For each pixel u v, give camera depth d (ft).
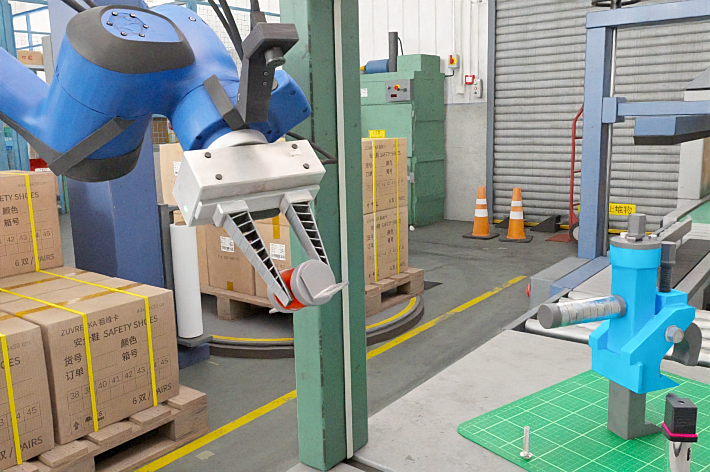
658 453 2.825
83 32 1.806
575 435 3.003
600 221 6.776
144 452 6.824
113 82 1.836
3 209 7.797
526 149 19.979
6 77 2.047
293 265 2.659
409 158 20.263
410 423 3.179
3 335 5.660
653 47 17.344
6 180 7.796
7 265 7.898
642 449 2.862
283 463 6.657
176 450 6.976
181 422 7.048
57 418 6.138
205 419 7.321
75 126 1.943
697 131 5.778
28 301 6.774
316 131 2.492
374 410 7.816
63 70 1.862
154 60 1.875
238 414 7.802
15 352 5.754
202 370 9.223
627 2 6.398
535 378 3.682
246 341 9.743
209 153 1.843
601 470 2.702
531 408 3.291
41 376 5.963
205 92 1.961
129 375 6.728
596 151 6.584
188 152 1.821
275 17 25.852
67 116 1.931
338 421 2.779
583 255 6.839
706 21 16.465
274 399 8.198
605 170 6.754
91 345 6.343
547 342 4.260
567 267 6.331
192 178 1.799
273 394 8.349
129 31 1.857
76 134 1.962
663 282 2.932
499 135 20.463
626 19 6.181
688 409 2.379
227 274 10.845
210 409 7.958
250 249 1.794
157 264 8.975
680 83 17.064
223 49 2.130
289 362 9.444
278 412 7.829
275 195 1.945
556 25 18.807
